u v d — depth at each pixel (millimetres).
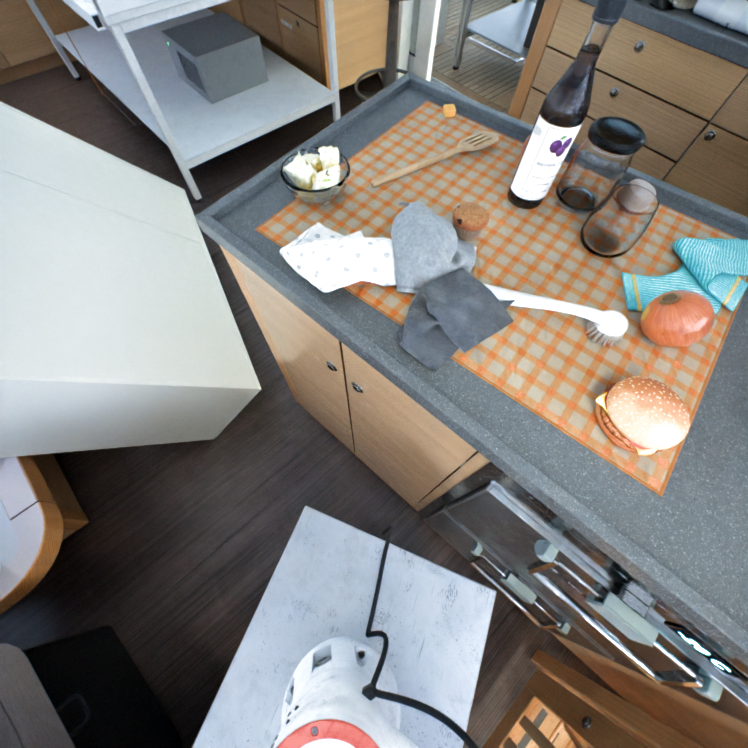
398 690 463
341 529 545
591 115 1264
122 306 1027
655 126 1153
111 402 927
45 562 875
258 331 1602
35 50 2400
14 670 731
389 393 584
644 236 625
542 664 1030
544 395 486
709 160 1105
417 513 1280
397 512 1280
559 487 419
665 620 457
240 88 2020
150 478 1312
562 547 515
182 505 1274
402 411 601
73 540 1217
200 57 1802
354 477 1330
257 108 1971
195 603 1145
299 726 290
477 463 531
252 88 2057
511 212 644
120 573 1177
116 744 834
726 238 627
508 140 739
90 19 1291
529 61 1308
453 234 560
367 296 553
